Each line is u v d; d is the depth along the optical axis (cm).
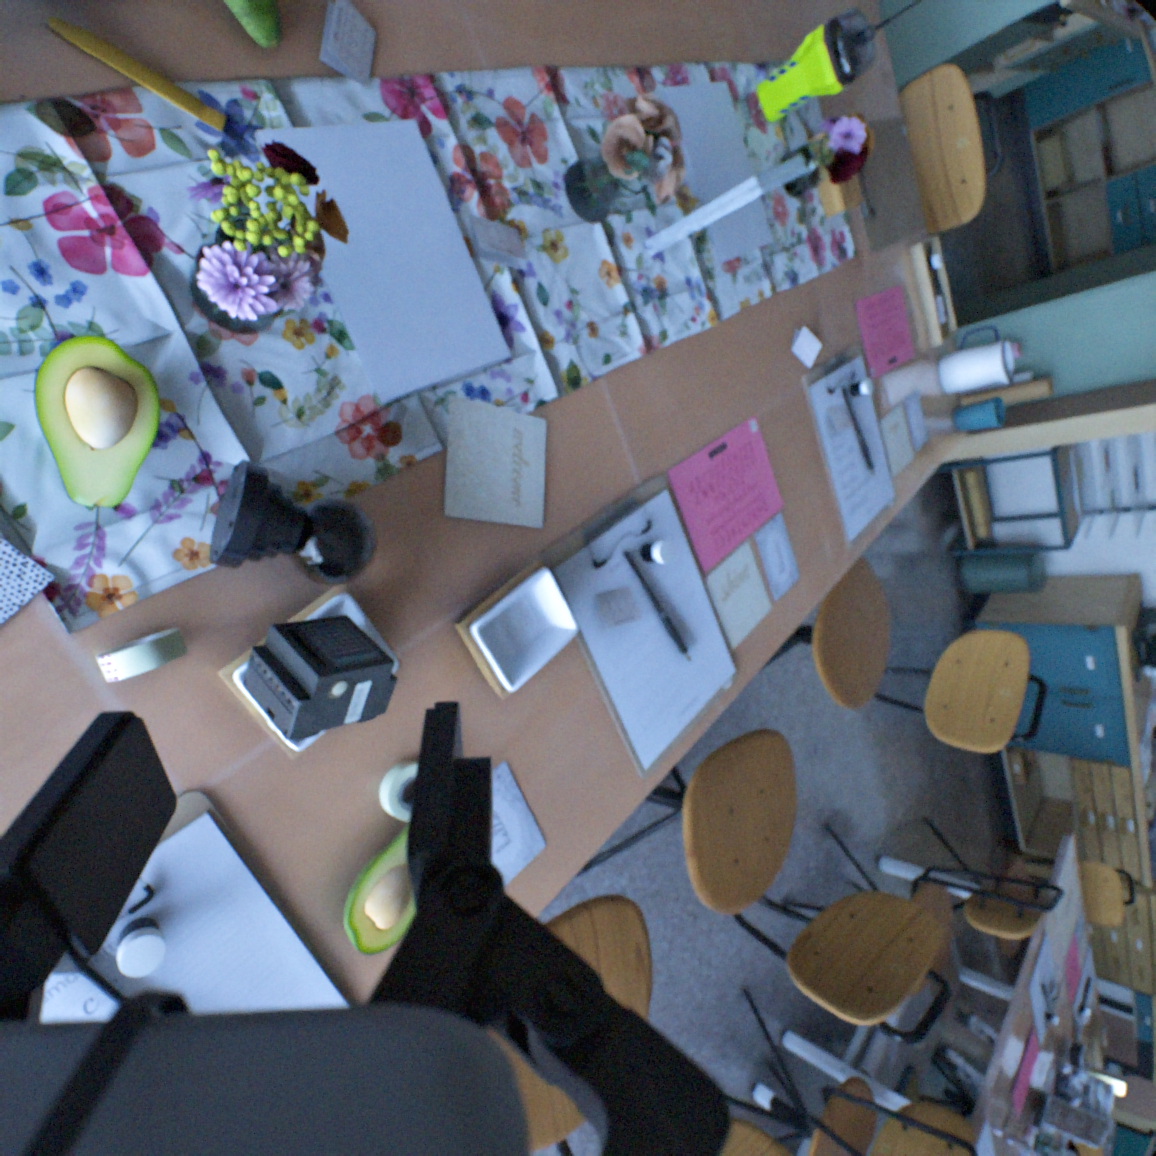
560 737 74.6
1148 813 340.4
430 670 64.0
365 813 59.5
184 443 50.1
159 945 45.2
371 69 60.3
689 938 205.7
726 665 94.2
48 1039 6.8
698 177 91.4
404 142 61.7
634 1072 8.6
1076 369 279.7
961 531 365.6
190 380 50.4
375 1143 6.2
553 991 9.1
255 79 53.7
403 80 62.3
